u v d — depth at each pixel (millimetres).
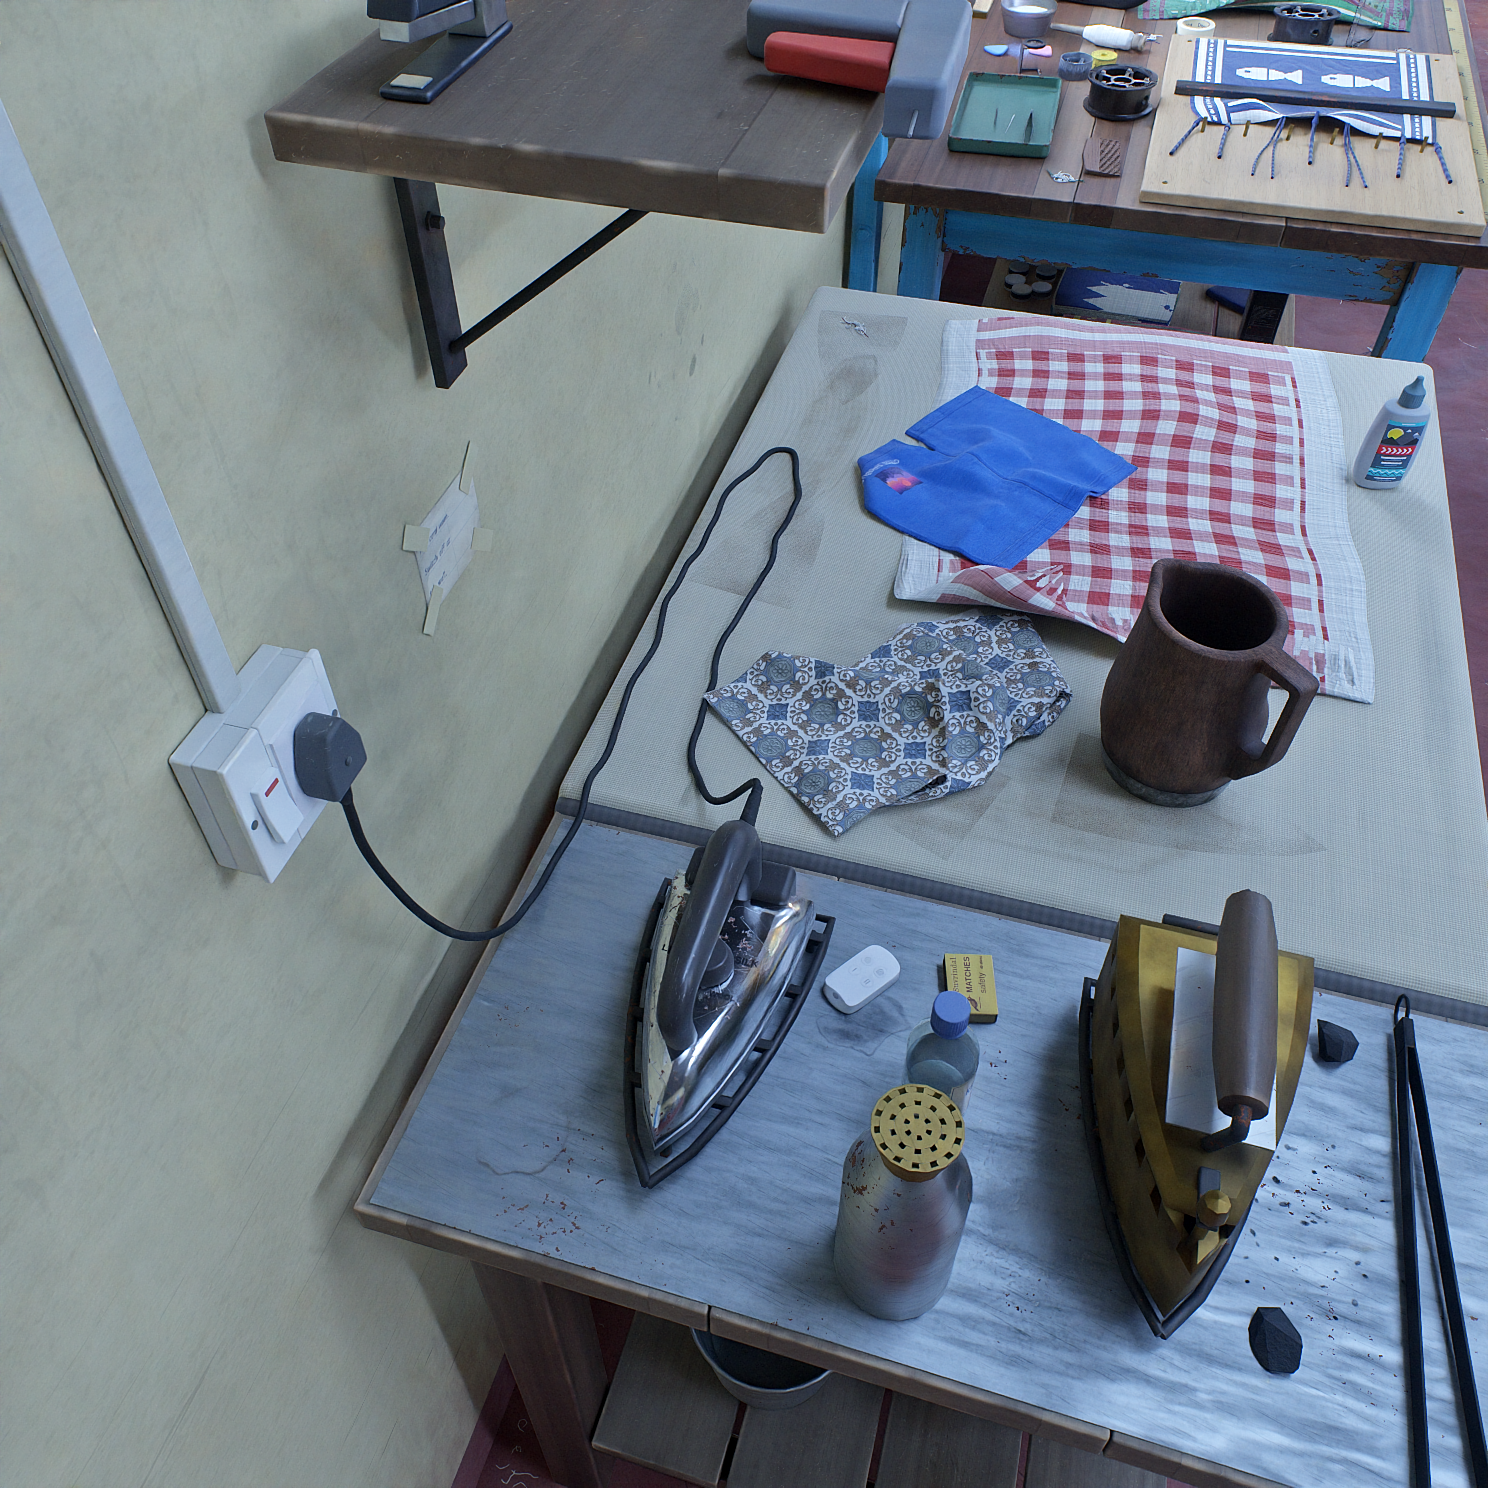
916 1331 820
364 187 718
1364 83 2057
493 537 974
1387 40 2228
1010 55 2209
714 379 1470
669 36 667
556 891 1055
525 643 1079
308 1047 857
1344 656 1222
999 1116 918
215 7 580
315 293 693
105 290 549
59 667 567
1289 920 1019
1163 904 1030
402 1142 908
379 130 591
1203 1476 775
